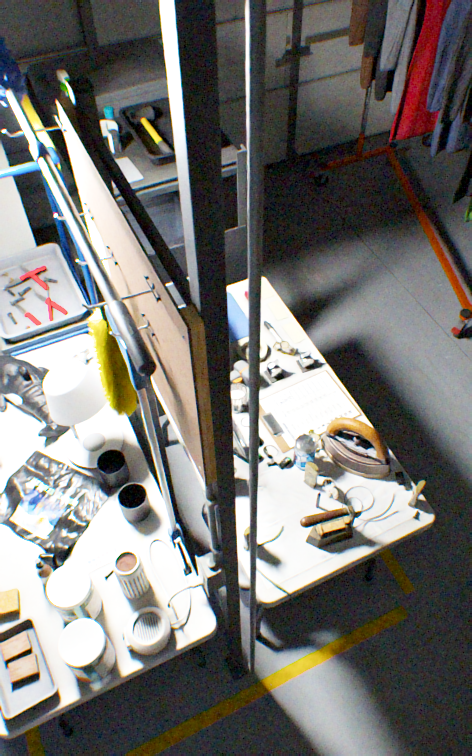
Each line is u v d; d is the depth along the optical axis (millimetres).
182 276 911
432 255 3810
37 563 1703
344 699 2296
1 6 3002
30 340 2356
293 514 1939
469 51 2681
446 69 2818
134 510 1852
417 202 3880
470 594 2539
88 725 2235
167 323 954
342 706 2282
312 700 2293
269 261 3759
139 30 3326
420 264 3759
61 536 1879
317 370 2294
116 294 909
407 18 2971
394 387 3185
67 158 2329
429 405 3118
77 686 1633
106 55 2632
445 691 2316
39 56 3201
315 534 1848
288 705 2282
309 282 3651
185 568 1710
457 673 2355
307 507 1954
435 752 2196
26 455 2059
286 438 2106
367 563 2614
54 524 1903
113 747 2194
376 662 2376
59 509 1932
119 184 1054
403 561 2621
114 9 3199
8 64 1288
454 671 2359
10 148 3467
